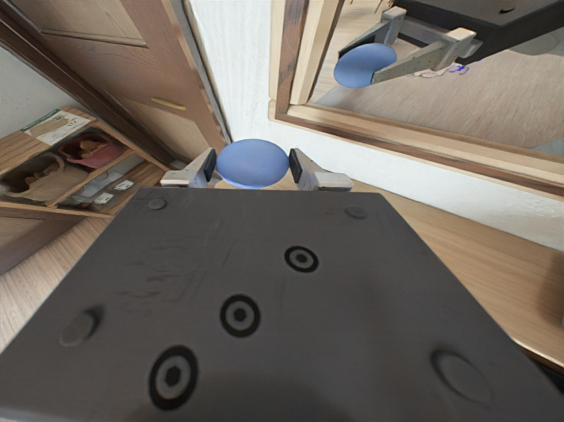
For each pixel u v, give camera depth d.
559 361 0.134
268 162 0.106
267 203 0.065
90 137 1.068
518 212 0.157
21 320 1.030
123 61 0.433
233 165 0.109
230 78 0.191
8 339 0.986
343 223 0.056
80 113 0.850
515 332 0.145
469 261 0.175
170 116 0.644
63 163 0.880
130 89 0.584
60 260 1.204
